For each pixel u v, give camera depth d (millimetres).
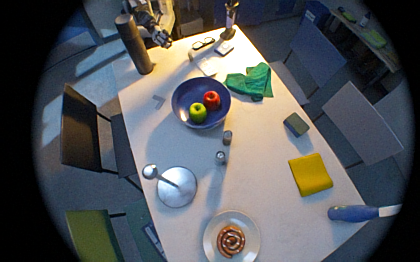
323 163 651
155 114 713
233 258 509
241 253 516
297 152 672
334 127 1566
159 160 634
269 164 647
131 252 1084
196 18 1836
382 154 710
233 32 912
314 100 1683
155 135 674
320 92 1731
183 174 605
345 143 1503
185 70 818
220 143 673
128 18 569
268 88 794
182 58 851
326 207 588
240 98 765
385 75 1629
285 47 1989
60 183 1234
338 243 537
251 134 695
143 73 787
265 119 726
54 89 1617
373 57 1725
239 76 787
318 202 595
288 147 679
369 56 1668
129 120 696
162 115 712
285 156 663
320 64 945
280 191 608
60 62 1773
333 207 560
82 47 1798
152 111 718
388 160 1450
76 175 1274
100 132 1440
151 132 679
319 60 944
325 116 1612
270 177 627
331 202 596
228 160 646
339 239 542
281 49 1969
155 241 752
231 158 650
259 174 630
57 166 1289
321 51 914
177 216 559
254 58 872
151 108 724
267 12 2017
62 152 545
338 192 612
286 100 772
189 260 506
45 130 1417
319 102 1677
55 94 1590
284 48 1980
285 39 2055
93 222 561
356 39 1725
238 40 926
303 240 542
